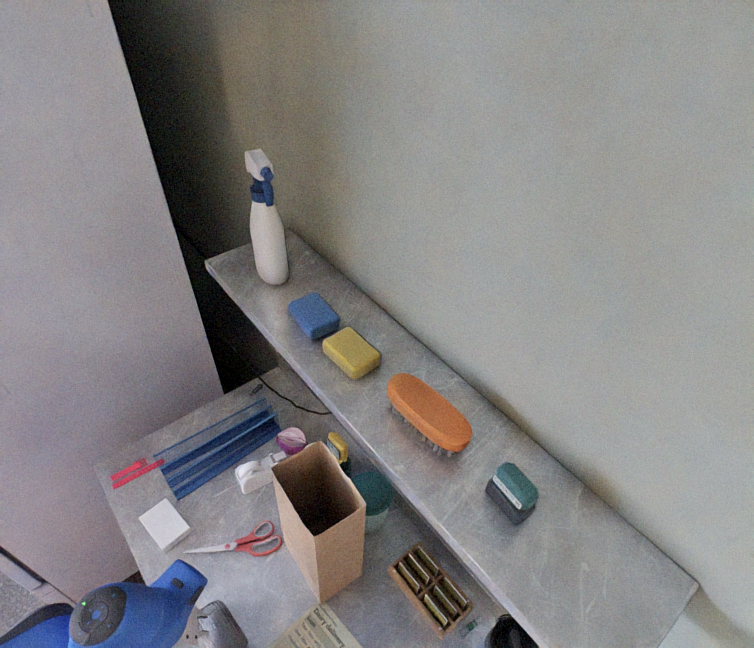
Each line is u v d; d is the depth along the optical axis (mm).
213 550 1087
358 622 1006
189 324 1302
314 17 708
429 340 840
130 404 1330
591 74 438
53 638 658
